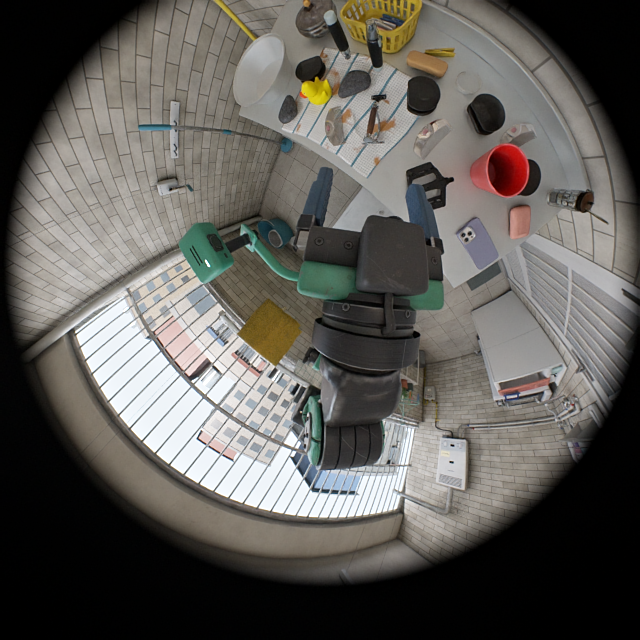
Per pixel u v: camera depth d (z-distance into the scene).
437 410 1.048
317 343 0.052
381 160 0.275
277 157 1.175
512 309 0.590
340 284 0.056
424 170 0.230
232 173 0.913
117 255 0.355
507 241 0.193
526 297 0.442
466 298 1.022
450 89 0.099
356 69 0.147
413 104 0.147
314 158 1.050
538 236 0.195
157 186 0.423
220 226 1.257
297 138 0.321
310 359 0.282
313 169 1.116
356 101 0.205
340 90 0.182
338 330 0.051
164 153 0.352
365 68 0.139
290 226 1.609
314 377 0.834
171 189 0.504
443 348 1.497
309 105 0.246
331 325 0.054
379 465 0.572
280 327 0.731
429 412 1.111
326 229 0.065
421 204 0.079
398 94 0.158
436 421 0.910
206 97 0.298
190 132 0.393
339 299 0.056
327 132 0.278
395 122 0.204
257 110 0.293
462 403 0.855
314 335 0.057
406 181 0.276
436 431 0.801
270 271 1.454
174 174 0.494
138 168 0.271
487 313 0.825
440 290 0.053
